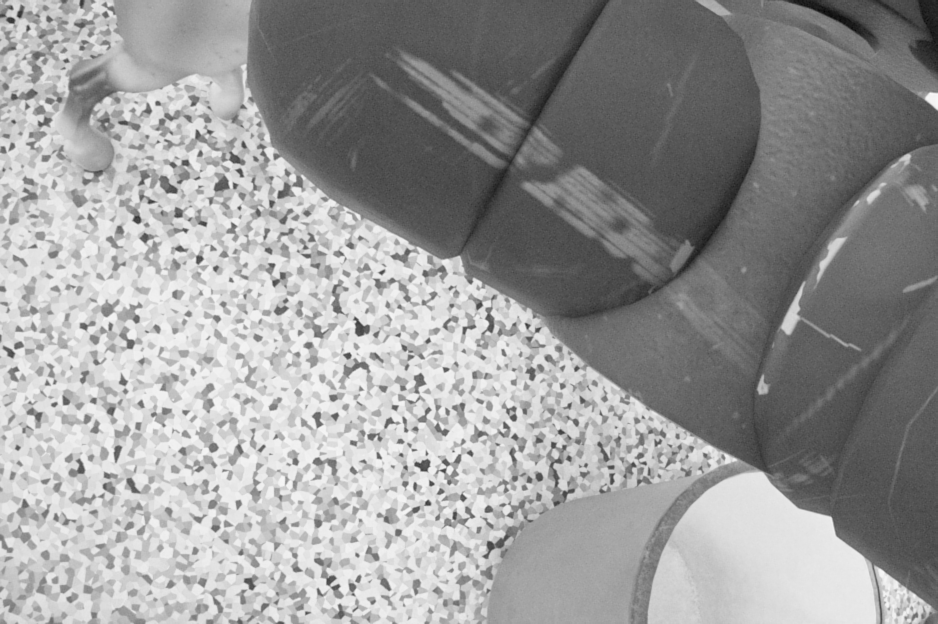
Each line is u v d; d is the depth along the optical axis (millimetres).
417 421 262
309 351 247
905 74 72
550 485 282
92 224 218
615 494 249
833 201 52
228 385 233
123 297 221
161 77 170
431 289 272
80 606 201
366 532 247
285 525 235
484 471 271
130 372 219
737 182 53
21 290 205
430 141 50
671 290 55
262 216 246
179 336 228
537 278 56
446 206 53
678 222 52
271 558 231
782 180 52
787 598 263
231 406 233
